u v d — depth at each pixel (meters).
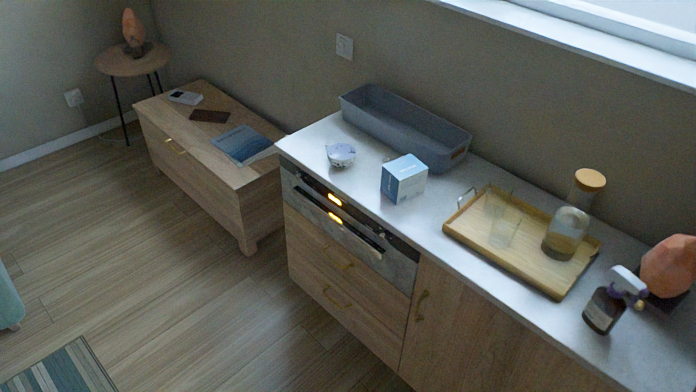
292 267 2.070
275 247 2.456
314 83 2.151
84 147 3.047
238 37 2.434
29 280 2.263
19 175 2.827
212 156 2.258
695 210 1.230
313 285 1.998
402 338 1.660
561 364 1.156
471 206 1.444
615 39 1.278
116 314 2.136
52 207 2.633
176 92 2.654
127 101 3.200
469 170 1.582
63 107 2.927
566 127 1.380
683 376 1.056
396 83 1.786
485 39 1.438
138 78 3.175
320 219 1.692
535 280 1.213
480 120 1.587
